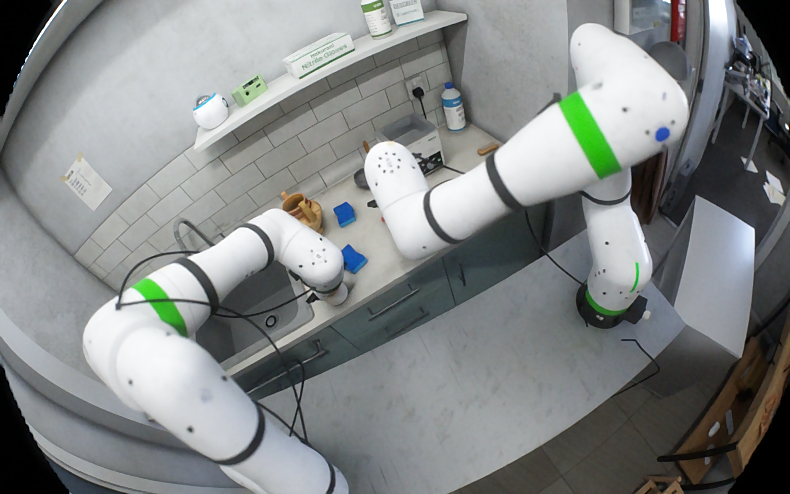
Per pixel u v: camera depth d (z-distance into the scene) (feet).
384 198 1.849
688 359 2.647
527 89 3.012
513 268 4.679
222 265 1.636
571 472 3.613
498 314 2.636
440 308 4.351
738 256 2.454
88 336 0.879
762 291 3.098
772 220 4.159
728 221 2.761
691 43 2.722
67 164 2.274
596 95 0.994
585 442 3.837
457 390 2.342
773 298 2.744
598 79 1.020
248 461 0.977
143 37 2.069
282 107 3.441
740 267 2.370
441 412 2.267
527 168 1.259
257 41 2.799
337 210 4.025
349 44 2.893
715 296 2.379
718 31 2.488
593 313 2.231
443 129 4.644
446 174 4.007
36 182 2.017
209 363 0.900
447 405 2.289
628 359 2.028
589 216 2.200
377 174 1.844
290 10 2.727
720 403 2.693
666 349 2.899
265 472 1.064
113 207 2.995
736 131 6.190
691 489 2.030
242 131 3.382
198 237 3.950
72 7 0.811
